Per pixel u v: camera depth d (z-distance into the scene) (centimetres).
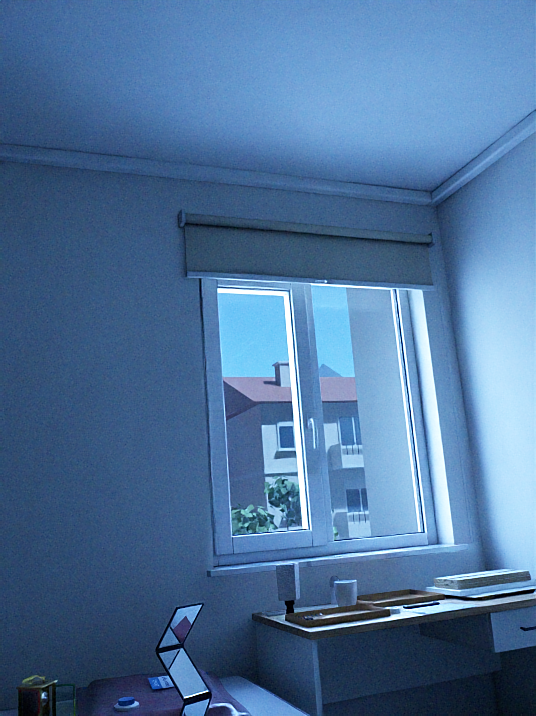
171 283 281.9
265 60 229.1
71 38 211.4
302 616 237.7
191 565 257.6
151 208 286.7
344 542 294.2
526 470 279.0
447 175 319.9
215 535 272.5
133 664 242.2
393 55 231.0
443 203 335.2
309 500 290.9
